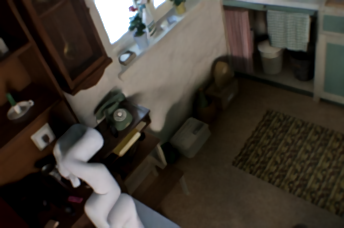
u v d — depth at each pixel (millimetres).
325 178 2333
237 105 3082
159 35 2465
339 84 2566
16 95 1715
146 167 2653
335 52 2423
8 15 1381
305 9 2377
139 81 2431
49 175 1829
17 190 1885
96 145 1253
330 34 2357
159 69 2562
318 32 2449
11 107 1647
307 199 2261
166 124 2820
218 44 3093
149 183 2727
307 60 2743
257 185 2445
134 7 2442
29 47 1455
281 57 2984
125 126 2120
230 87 3032
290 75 3020
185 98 2927
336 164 2385
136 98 2456
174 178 2372
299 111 2829
